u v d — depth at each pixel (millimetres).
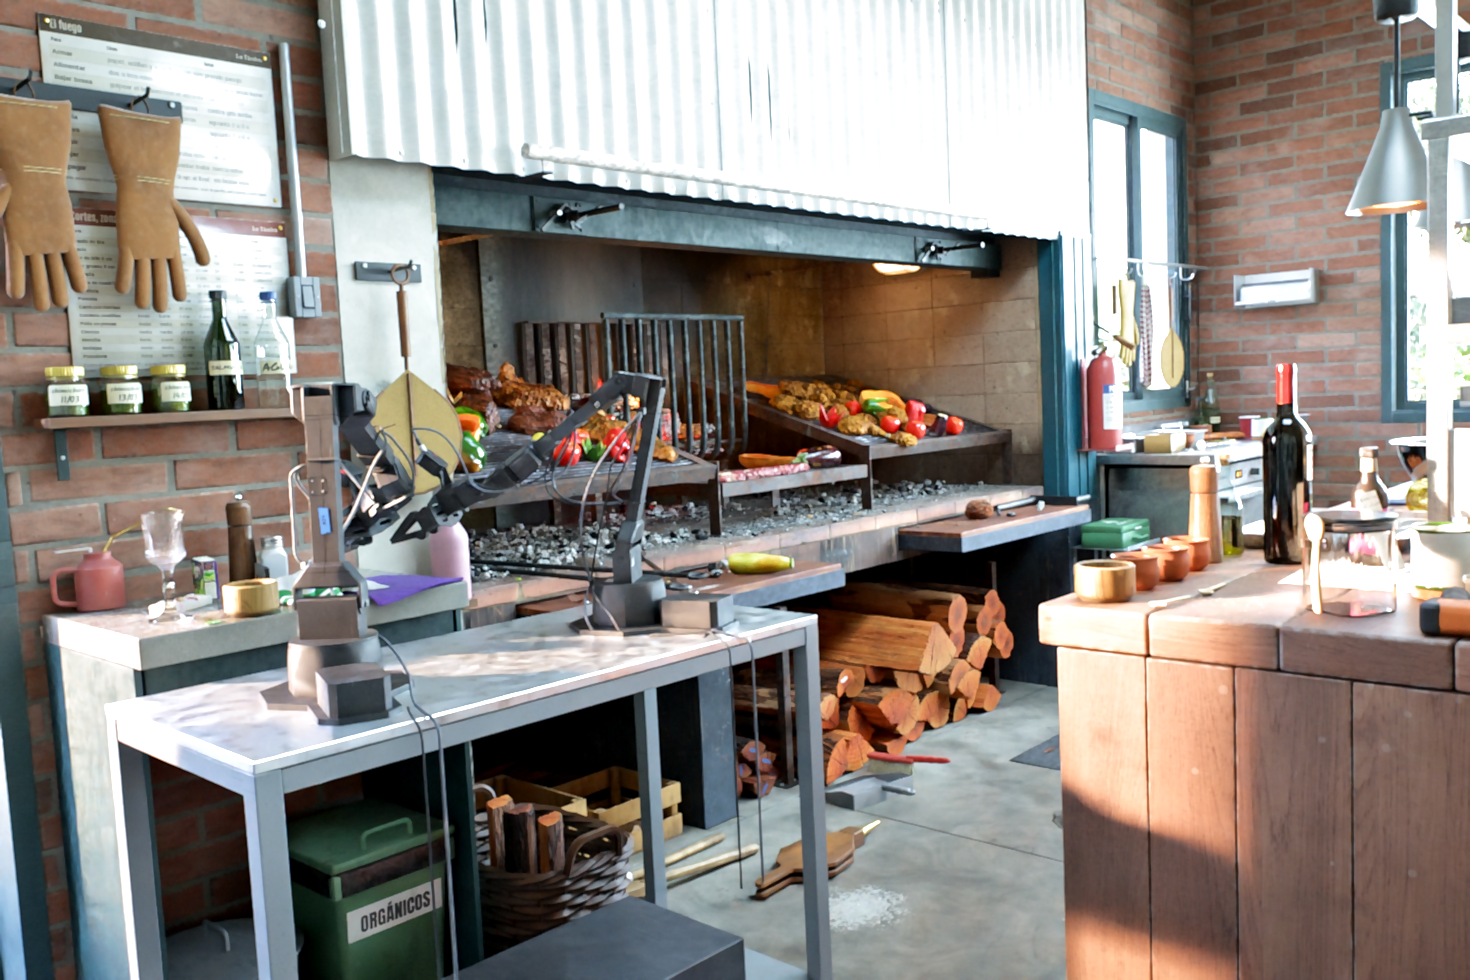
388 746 1556
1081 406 4760
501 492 2124
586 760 3752
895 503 4353
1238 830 1600
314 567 1732
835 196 3496
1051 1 4539
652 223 3389
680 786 3474
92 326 2167
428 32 2582
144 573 2249
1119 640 1689
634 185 3020
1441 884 1441
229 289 2349
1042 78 4502
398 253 2625
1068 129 4685
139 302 2173
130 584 2230
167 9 2257
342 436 2536
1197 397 5869
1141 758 1683
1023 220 4428
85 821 2064
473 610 2791
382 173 2593
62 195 2073
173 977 2046
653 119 3063
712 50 3220
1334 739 1507
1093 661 1718
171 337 2270
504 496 3007
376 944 2244
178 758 1586
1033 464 4777
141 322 2229
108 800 1981
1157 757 1666
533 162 2783
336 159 2497
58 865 2151
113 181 2188
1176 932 1672
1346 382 5426
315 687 1694
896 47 3817
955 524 4116
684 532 3549
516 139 2745
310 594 2123
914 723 4054
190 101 2286
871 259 4166
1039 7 4480
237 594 1965
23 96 2073
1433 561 1641
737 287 4993
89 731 2010
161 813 2279
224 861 2370
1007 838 3247
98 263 2172
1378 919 1492
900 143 3865
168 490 2278
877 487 4950
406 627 2212
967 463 4980
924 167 3948
